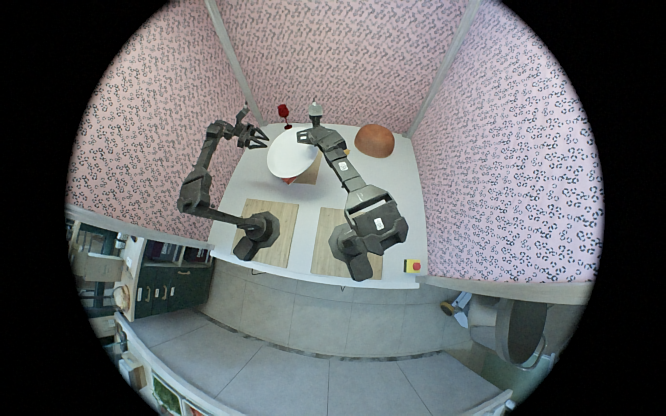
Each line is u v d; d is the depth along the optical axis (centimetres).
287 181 74.5
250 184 78.8
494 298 60.4
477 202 37.4
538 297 10.8
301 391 52.9
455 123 46.7
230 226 68.9
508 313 43.8
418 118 77.0
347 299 124.0
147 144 25.8
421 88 59.7
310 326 113.2
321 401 46.7
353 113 87.7
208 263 121.0
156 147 29.9
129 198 22.6
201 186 26.5
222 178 73.2
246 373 55.8
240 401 32.7
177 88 28.8
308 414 35.7
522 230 20.0
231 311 113.0
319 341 107.4
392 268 62.7
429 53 39.7
